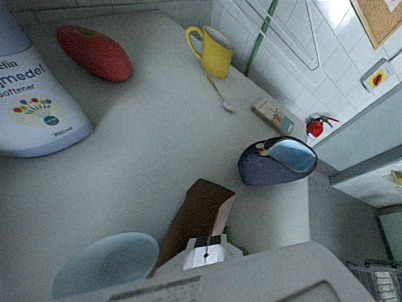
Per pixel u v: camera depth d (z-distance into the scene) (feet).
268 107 1.609
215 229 0.464
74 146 0.570
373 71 2.566
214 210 0.755
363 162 6.260
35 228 0.443
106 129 0.657
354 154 5.899
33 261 0.419
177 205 0.704
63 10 0.733
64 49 0.594
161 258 0.559
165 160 0.756
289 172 0.884
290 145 1.205
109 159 0.619
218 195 0.790
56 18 0.723
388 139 5.030
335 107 3.436
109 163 0.613
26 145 0.450
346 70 2.724
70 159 0.549
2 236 0.406
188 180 0.786
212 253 0.350
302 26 2.217
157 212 0.644
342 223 6.634
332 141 5.267
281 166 0.843
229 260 0.274
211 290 0.206
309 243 0.382
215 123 1.084
